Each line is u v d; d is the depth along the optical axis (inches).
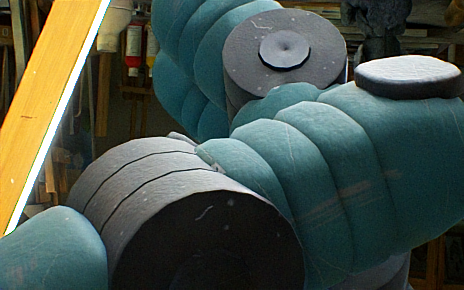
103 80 201.49
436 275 211.62
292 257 3.74
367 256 3.92
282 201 3.76
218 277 3.64
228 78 5.18
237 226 3.64
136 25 135.80
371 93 4.02
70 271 3.56
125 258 3.53
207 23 5.45
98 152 276.24
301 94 5.04
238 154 3.86
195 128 6.35
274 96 5.06
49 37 34.81
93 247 3.61
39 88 34.78
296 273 3.76
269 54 5.20
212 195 3.58
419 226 3.95
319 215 3.78
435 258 211.58
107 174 3.95
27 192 35.11
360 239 3.86
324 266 3.84
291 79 5.13
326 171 3.80
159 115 284.34
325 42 5.25
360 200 3.82
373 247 3.90
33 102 34.79
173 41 5.60
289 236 3.72
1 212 34.78
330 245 3.81
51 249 3.65
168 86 6.37
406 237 3.97
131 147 4.07
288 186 3.76
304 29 5.31
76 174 273.37
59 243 3.66
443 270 212.31
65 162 95.60
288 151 3.81
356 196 3.82
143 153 3.99
